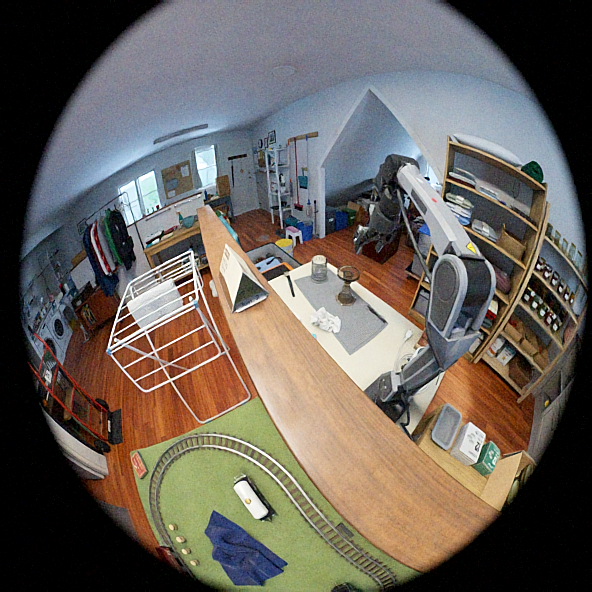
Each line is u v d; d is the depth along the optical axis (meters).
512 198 0.566
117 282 1.667
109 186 2.057
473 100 0.462
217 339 1.562
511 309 0.655
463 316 0.172
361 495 0.088
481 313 0.145
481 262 0.139
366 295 0.812
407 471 0.095
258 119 3.090
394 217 0.389
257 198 5.100
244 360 0.218
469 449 0.178
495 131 0.445
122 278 1.799
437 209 0.191
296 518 0.215
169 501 0.160
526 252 0.482
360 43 0.594
